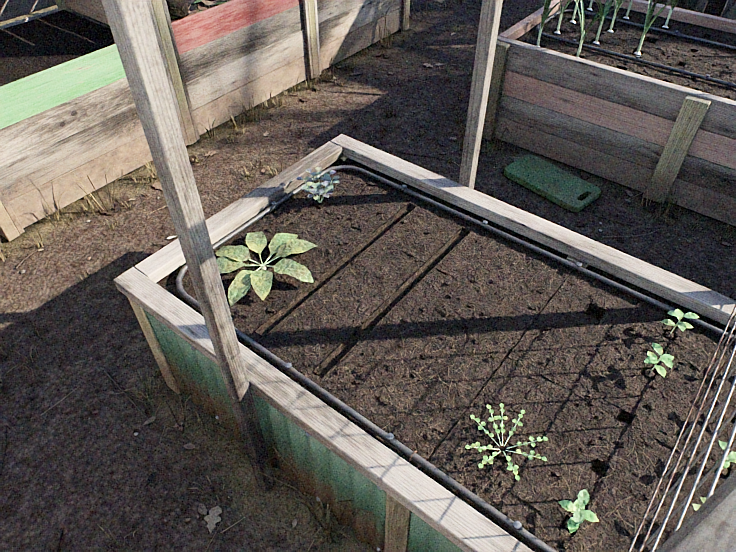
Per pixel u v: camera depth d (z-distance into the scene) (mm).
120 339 1995
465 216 1729
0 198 2252
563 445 1205
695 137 2313
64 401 1815
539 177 2630
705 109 2196
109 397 1825
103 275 2227
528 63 2586
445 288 1540
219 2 2884
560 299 1509
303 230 1712
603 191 2610
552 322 1450
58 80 2256
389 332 1427
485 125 2877
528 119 2747
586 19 2905
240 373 1215
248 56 2969
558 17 2929
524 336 1416
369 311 1477
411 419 1250
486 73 1529
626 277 1532
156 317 1440
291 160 2799
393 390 1306
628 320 1453
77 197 2544
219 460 1669
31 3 2836
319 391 1282
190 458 1673
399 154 2836
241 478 1629
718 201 2400
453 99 3243
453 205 1798
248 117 3034
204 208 2530
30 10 2846
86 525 1535
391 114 3068
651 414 1256
